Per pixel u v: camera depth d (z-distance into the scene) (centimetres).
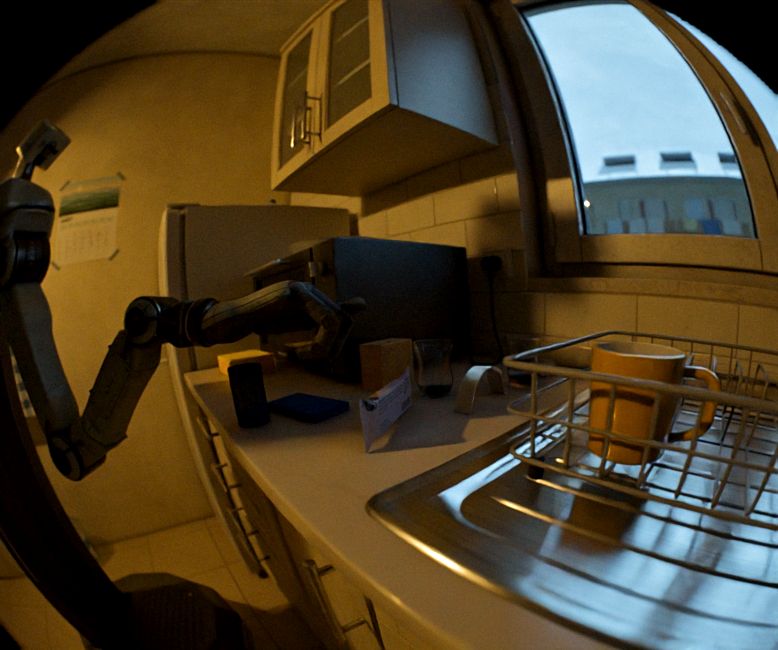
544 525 21.1
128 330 33.8
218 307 34.0
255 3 52.9
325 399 48.8
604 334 41.1
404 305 66.5
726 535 14.4
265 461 32.5
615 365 21.7
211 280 84.9
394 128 55.2
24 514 34.0
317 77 58.0
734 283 42.7
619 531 18.7
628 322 56.2
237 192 129.7
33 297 34.1
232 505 99.9
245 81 108.7
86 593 42.9
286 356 79.9
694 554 14.2
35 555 31.7
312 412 43.3
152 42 52.2
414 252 65.7
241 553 101.9
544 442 34.0
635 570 14.8
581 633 11.1
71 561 44.2
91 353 103.3
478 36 51.6
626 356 20.8
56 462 36.0
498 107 59.9
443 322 73.9
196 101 98.6
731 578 10.7
